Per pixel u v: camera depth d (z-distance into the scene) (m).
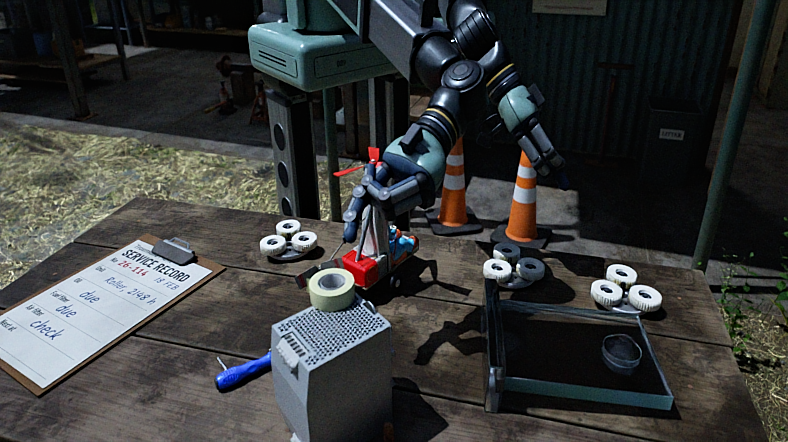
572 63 3.466
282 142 1.445
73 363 0.746
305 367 0.545
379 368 0.609
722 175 2.108
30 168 3.578
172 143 3.923
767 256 2.564
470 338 0.789
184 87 5.200
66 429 0.658
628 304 0.831
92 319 0.827
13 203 3.142
